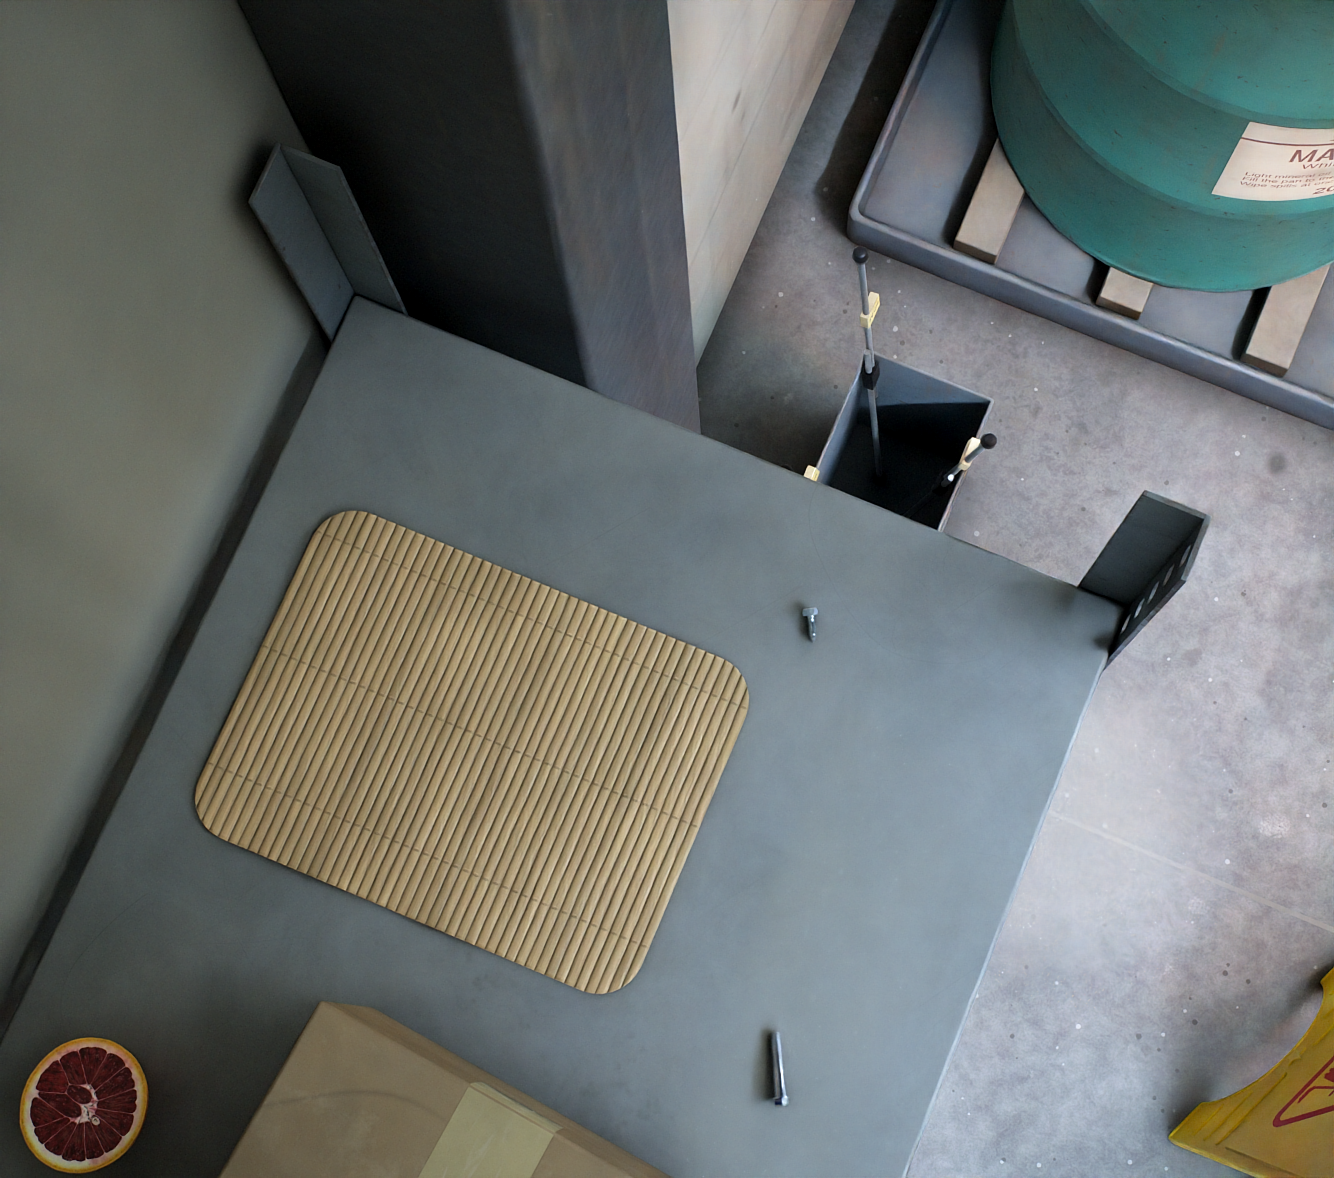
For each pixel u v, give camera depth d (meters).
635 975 1.370
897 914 1.377
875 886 1.380
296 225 1.300
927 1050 1.362
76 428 1.153
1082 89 2.796
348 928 1.376
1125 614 1.425
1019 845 1.385
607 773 1.390
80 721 1.330
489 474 1.429
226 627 1.410
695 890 1.380
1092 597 1.414
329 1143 1.197
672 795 1.387
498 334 1.532
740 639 1.409
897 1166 1.350
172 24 1.076
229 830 1.384
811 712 1.400
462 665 1.402
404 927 1.376
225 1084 1.359
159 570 1.357
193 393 1.294
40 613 1.205
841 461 3.123
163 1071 1.360
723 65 2.484
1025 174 3.161
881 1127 1.354
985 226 3.180
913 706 1.401
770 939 1.374
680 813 1.385
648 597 1.414
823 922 1.376
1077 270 3.208
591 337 1.485
